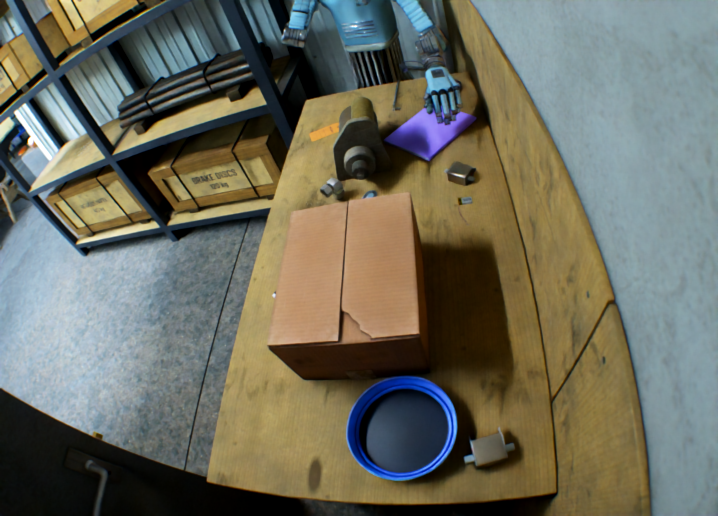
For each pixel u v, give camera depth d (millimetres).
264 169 2092
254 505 1040
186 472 795
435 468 524
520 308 686
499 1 582
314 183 1079
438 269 793
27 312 2625
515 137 699
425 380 619
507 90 682
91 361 2055
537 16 403
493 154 967
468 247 807
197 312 2081
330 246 694
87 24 1358
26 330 2471
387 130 1152
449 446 557
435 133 1067
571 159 412
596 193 347
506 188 881
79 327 2289
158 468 710
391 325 564
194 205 2342
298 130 1292
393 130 1144
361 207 735
